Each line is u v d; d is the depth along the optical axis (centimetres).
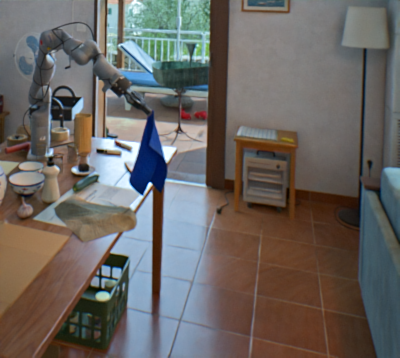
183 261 287.2
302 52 375.2
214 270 278.6
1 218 177.5
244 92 389.4
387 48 350.9
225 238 314.9
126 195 199.4
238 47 390.1
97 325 221.0
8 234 163.9
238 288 262.2
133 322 233.8
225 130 389.8
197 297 253.8
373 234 222.3
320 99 371.8
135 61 712.7
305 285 266.1
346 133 366.6
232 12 391.0
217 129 391.7
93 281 265.8
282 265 285.1
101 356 211.8
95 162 236.5
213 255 294.4
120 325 231.5
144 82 639.2
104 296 234.4
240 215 347.6
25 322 122.8
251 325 233.4
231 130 393.2
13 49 454.2
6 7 455.6
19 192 193.6
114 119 595.7
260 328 231.4
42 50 213.9
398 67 326.3
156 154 180.8
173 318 237.2
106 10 439.5
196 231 323.2
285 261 289.4
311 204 368.1
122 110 640.6
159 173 183.5
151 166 177.7
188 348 217.5
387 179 230.6
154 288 256.2
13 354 112.0
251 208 359.2
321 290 262.0
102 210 184.8
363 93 342.3
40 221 175.8
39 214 181.2
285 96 379.7
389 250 191.3
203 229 326.1
